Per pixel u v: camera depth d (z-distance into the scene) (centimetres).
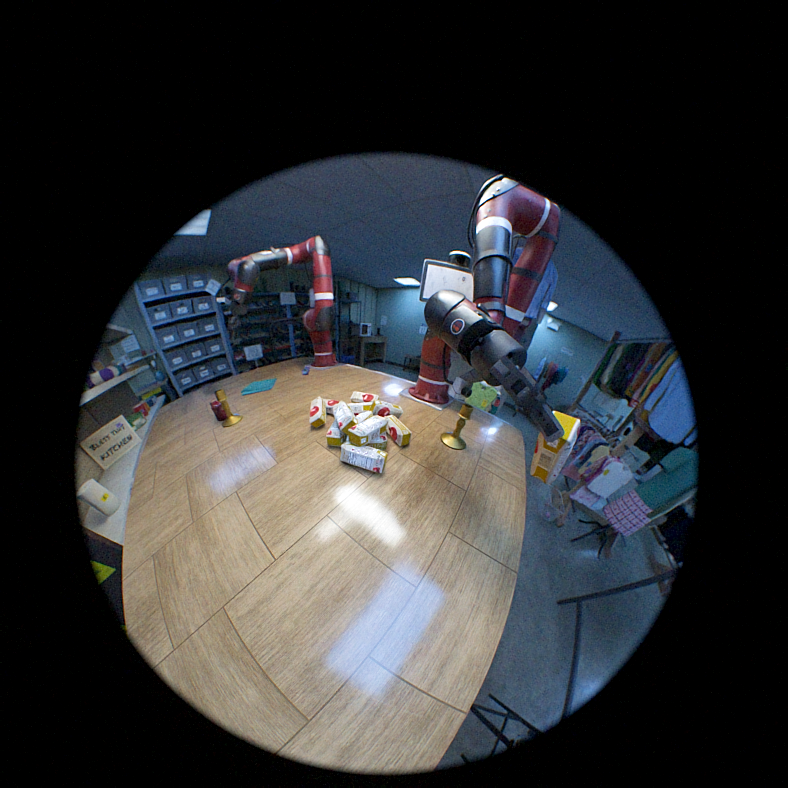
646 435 73.4
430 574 23.1
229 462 34.3
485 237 15.8
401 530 28.4
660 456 57.6
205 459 33.6
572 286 81.9
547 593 77.8
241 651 10.8
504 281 20.1
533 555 101.6
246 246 83.5
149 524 17.3
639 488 56.0
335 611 17.9
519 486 39.0
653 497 44.2
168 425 43.5
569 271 64.3
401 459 41.8
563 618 61.6
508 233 13.5
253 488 30.3
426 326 364.5
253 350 196.7
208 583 15.6
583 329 160.8
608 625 45.2
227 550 20.3
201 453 34.9
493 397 114.9
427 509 32.0
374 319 424.6
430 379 64.0
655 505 42.6
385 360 500.7
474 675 11.7
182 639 8.3
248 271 30.6
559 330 194.3
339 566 22.8
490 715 29.0
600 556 91.7
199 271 84.2
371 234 103.2
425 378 65.1
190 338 114.4
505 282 20.6
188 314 95.7
